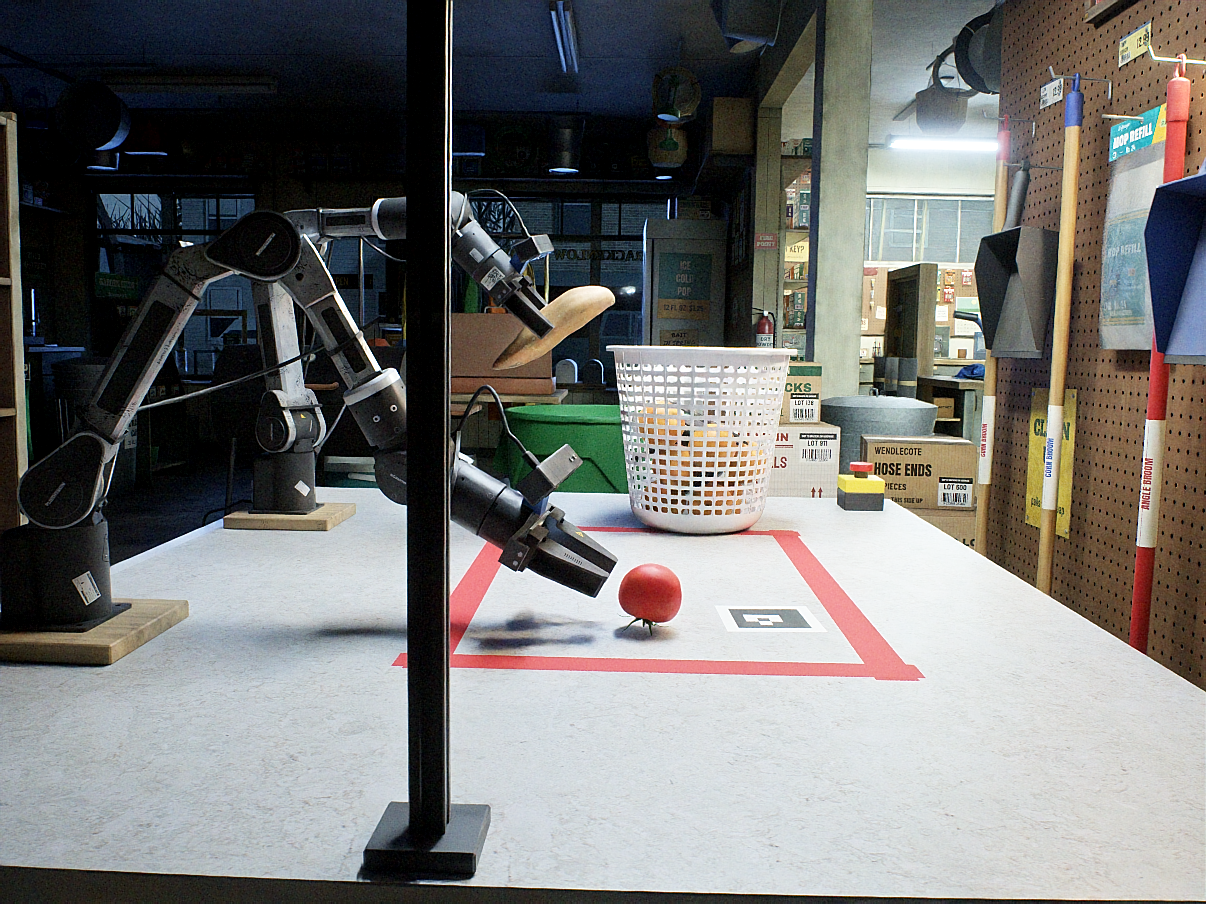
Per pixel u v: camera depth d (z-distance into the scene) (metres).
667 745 0.710
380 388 0.969
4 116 2.449
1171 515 1.483
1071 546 1.814
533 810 0.607
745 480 1.481
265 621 1.000
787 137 8.762
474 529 0.991
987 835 0.583
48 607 0.894
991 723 0.760
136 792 0.617
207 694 0.792
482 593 1.130
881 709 0.787
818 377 2.463
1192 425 1.432
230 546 1.356
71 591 0.898
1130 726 0.756
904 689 0.834
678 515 1.480
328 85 7.215
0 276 2.463
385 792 0.627
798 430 2.396
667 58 6.402
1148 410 1.410
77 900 0.527
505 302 1.389
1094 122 1.747
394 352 3.566
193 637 0.941
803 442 2.400
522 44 6.153
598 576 0.963
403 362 3.548
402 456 0.976
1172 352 1.343
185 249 0.905
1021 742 0.723
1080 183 1.800
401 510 1.670
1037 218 1.989
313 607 1.057
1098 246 1.729
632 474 1.609
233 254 0.900
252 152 9.025
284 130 8.807
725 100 6.461
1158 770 0.676
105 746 0.685
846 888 0.524
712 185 7.576
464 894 0.521
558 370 8.785
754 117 6.480
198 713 0.751
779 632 0.997
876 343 9.142
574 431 3.081
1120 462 1.640
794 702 0.800
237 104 7.832
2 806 0.592
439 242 0.516
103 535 0.922
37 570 0.893
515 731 0.731
